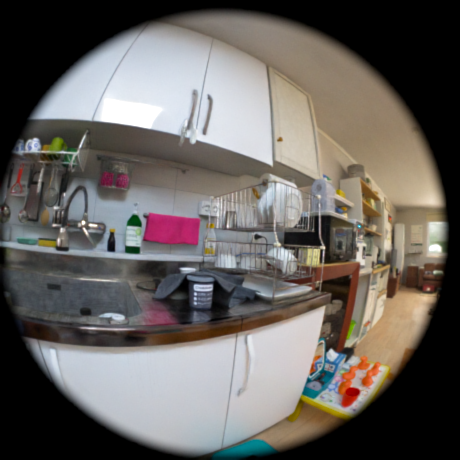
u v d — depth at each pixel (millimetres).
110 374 304
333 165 1960
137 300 529
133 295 581
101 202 827
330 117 1554
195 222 1018
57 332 245
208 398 428
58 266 632
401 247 3766
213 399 436
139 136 723
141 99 633
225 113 842
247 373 498
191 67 740
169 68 682
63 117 469
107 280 710
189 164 1062
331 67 895
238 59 897
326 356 912
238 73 892
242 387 490
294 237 1158
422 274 3131
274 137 1011
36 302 515
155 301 546
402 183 2565
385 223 3446
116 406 294
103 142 735
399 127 1225
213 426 433
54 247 631
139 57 596
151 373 354
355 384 680
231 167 1079
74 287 628
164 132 701
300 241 1118
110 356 311
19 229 577
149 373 352
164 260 888
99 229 754
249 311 527
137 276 828
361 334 1611
